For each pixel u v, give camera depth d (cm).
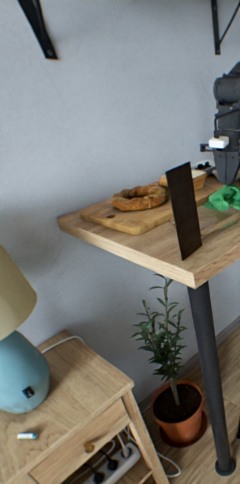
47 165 80.6
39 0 66.5
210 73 111.7
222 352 168.9
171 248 68.9
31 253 84.8
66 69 76.1
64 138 81.5
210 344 81.5
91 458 107.7
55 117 77.9
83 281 100.0
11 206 76.9
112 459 100.5
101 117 87.3
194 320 77.3
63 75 76.0
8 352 65.9
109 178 95.7
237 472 119.3
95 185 93.0
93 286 103.4
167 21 92.2
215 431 104.0
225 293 164.8
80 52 77.3
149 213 81.1
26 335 90.7
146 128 99.8
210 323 78.1
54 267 91.3
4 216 76.4
